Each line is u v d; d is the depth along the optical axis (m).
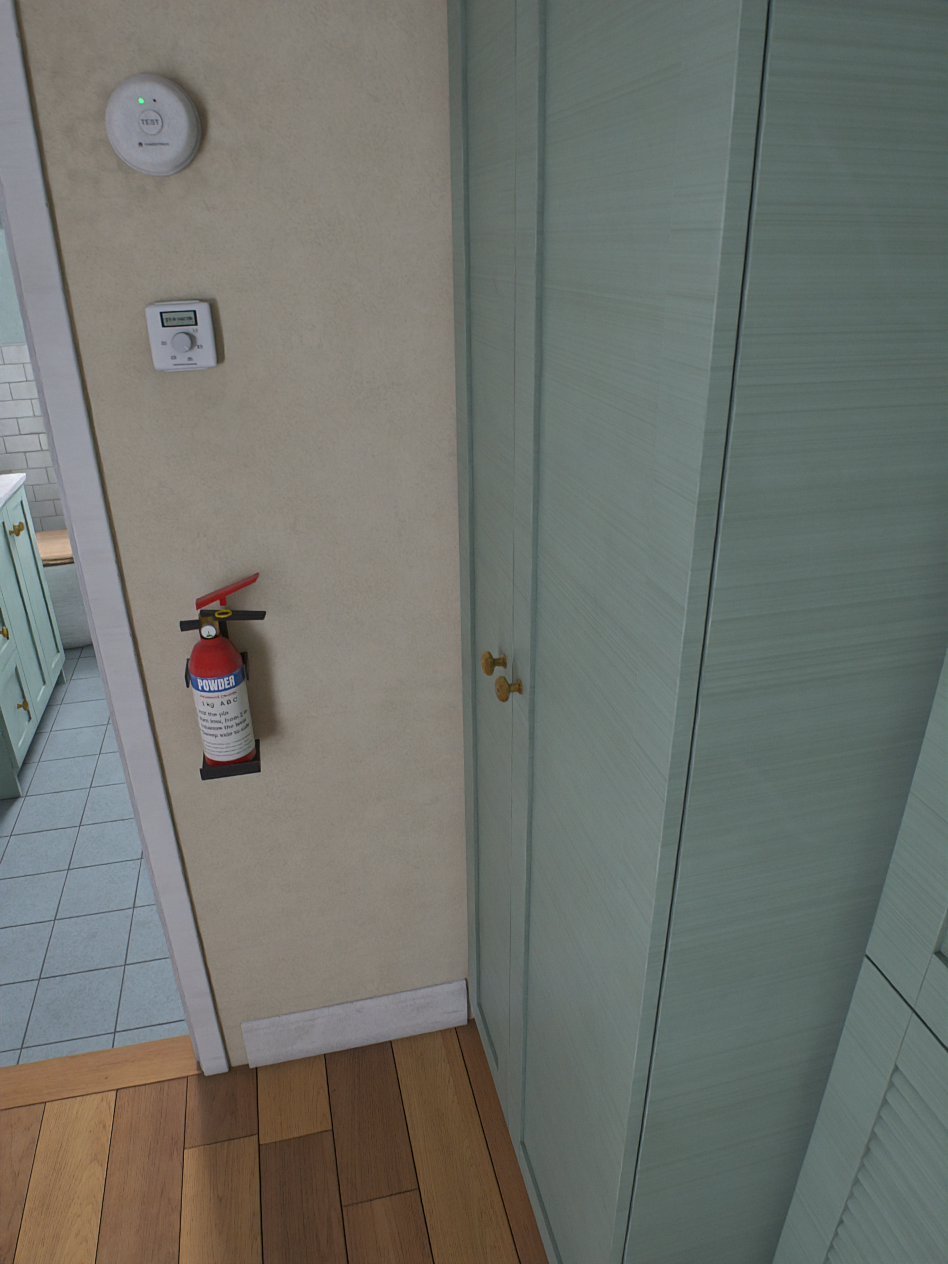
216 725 1.300
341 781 1.507
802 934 0.788
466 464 1.226
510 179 0.869
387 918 1.670
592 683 0.834
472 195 1.050
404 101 1.082
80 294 1.089
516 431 0.959
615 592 0.747
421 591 1.387
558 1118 1.173
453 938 1.736
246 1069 1.741
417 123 1.097
